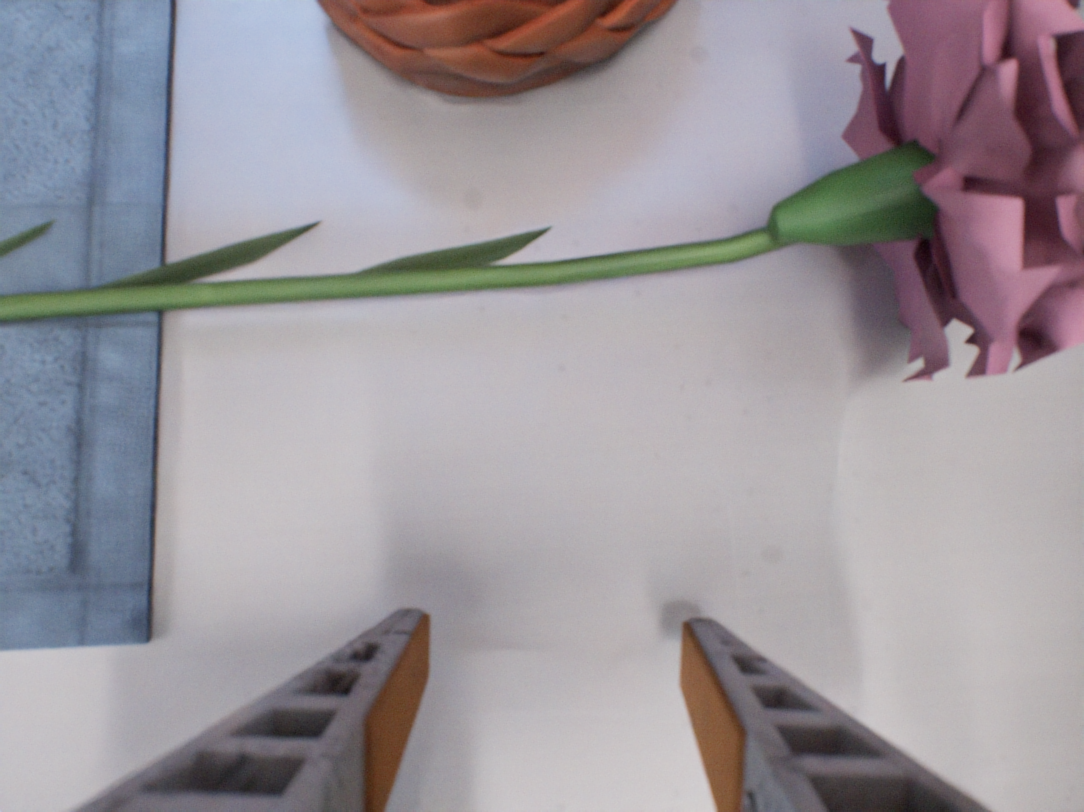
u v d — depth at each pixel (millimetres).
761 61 156
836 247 152
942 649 142
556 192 148
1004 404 151
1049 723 142
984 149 101
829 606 142
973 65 100
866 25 160
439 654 134
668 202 150
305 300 133
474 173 147
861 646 141
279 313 140
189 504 134
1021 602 145
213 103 145
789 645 140
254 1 148
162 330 138
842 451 146
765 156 154
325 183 144
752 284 149
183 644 130
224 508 134
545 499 140
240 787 77
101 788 126
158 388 135
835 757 79
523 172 148
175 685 129
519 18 125
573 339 144
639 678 136
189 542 133
